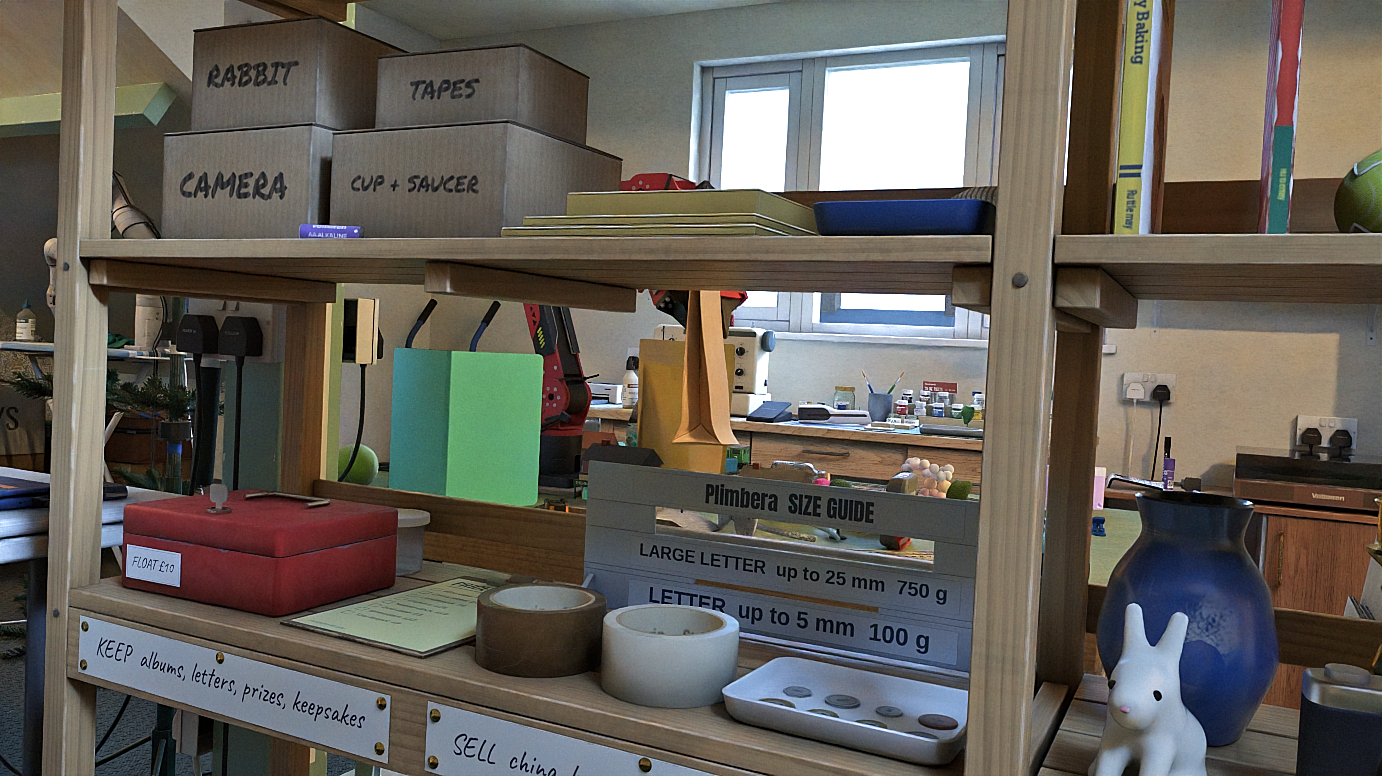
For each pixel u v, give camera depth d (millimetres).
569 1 3868
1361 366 2980
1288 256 529
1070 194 829
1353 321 2988
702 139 3991
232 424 1314
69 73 962
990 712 596
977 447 2839
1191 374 3175
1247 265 539
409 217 868
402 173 871
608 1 3846
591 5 3901
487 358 1409
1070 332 830
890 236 621
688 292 1472
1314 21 3025
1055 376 836
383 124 916
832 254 636
